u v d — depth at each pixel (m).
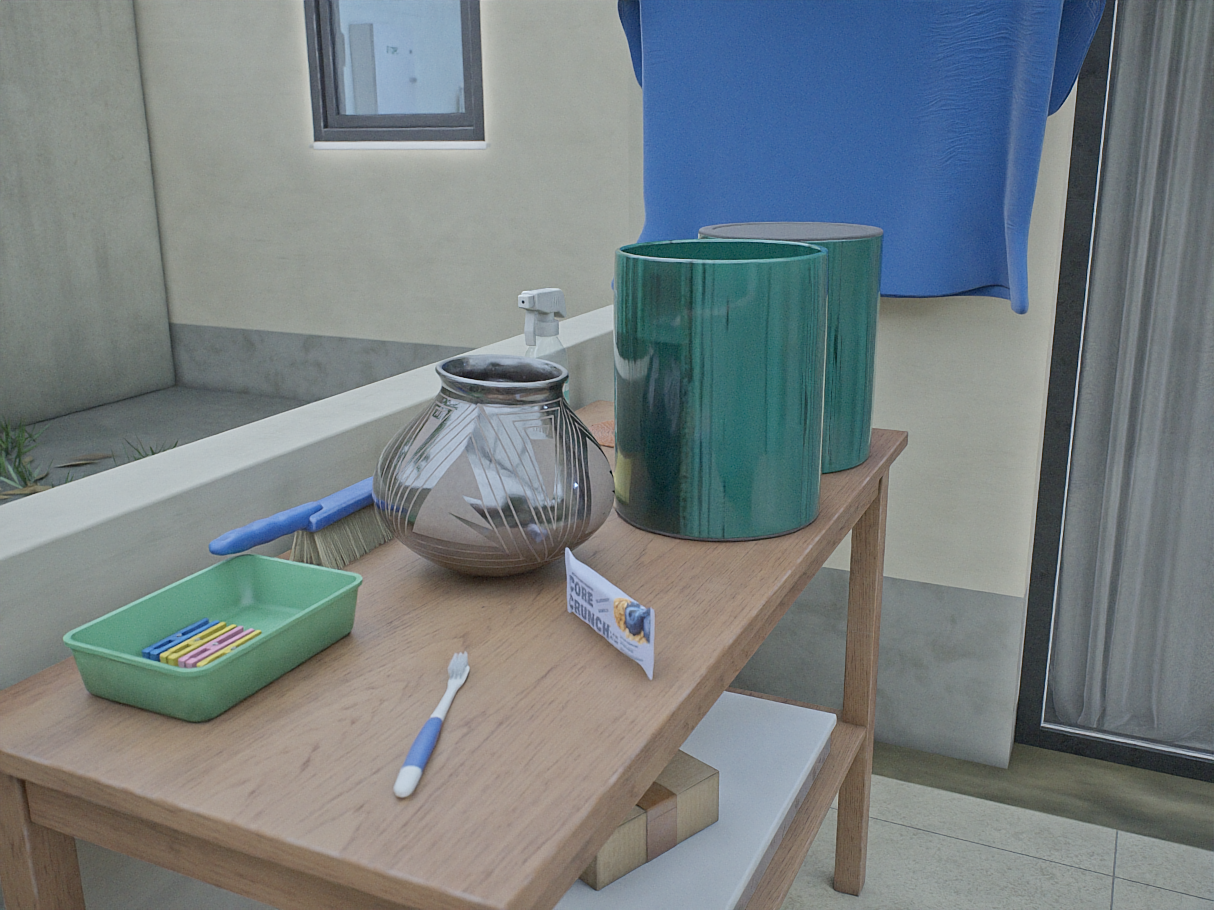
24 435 4.116
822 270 1.192
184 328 5.102
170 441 4.266
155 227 4.989
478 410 1.050
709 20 1.940
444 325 4.497
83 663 0.880
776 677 2.319
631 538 1.226
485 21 4.098
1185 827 1.971
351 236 4.584
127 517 1.025
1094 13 1.690
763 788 1.461
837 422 1.429
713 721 1.627
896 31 1.814
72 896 0.917
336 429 1.290
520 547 1.034
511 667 0.936
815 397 1.220
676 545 1.205
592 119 4.013
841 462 1.449
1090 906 1.775
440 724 0.834
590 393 1.863
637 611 0.913
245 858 0.774
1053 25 1.678
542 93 4.071
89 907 1.033
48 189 4.489
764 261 1.138
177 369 5.183
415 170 4.379
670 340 1.168
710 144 1.995
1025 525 2.027
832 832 1.967
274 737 0.832
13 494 3.659
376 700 0.884
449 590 1.093
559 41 3.995
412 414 1.411
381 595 1.083
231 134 4.719
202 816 0.742
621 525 1.267
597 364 1.875
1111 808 2.026
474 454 1.030
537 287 4.274
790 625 2.276
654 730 0.837
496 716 0.858
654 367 1.187
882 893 1.810
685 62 1.977
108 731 0.843
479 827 0.722
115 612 0.928
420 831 0.719
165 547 1.069
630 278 1.192
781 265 1.145
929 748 2.212
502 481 1.022
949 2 1.764
